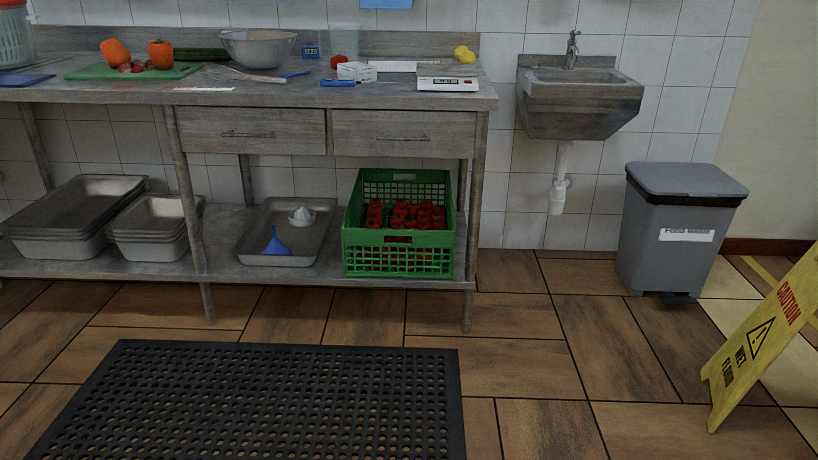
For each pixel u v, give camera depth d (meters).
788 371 1.847
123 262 1.996
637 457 1.520
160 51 1.767
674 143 2.332
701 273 2.163
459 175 2.350
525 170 2.411
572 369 1.842
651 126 2.300
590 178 2.419
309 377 1.775
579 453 1.529
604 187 2.437
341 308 2.143
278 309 2.131
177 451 1.518
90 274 1.936
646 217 2.057
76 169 2.475
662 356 1.908
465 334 2.005
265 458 1.487
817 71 2.182
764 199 2.449
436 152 1.659
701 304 2.200
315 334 1.994
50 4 2.144
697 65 2.178
